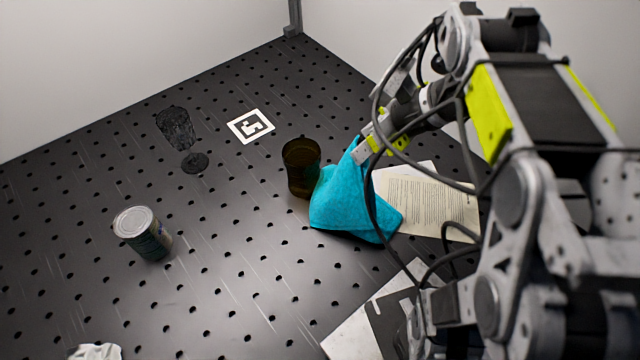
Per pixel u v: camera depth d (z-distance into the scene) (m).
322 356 0.578
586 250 0.173
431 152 0.830
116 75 0.871
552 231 0.187
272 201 0.757
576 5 0.514
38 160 0.837
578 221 0.704
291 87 0.976
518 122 0.235
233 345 0.591
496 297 0.229
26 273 0.672
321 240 0.701
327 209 0.661
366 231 0.659
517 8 0.314
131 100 0.938
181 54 0.946
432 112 0.333
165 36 0.888
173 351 0.587
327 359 0.576
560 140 0.226
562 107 0.249
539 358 0.208
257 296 0.650
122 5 0.783
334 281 0.652
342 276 0.657
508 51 0.312
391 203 0.747
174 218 0.737
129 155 0.841
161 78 0.953
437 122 0.440
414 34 0.779
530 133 0.231
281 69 1.024
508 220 0.215
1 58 0.706
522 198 0.200
